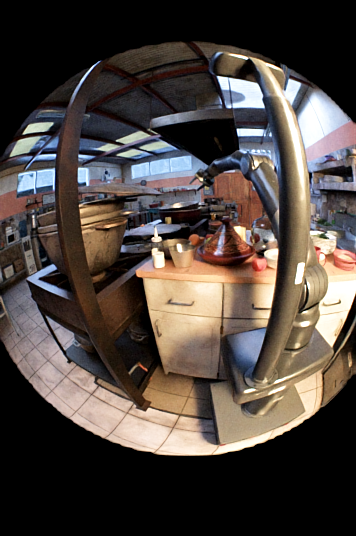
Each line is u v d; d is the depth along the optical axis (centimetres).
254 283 75.9
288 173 20.7
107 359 64.9
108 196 667.7
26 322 147.0
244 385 33.1
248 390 31.3
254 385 31.6
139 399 82.2
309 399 57.6
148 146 545.5
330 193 196.2
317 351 35.9
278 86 15.6
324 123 140.2
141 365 107.2
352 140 80.1
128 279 93.0
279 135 19.5
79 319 72.8
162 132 159.0
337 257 68.0
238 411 56.4
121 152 549.3
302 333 38.3
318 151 202.5
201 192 673.7
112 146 458.2
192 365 102.4
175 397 94.2
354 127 51.0
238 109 294.3
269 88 16.4
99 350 63.3
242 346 47.6
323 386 62.3
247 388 31.9
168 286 89.0
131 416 70.8
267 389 31.0
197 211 246.0
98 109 210.1
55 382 77.4
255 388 30.9
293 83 119.0
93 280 105.6
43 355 105.4
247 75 20.7
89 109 177.2
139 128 359.7
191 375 107.1
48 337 136.9
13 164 201.3
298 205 21.3
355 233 131.7
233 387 34.9
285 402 51.7
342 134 99.0
